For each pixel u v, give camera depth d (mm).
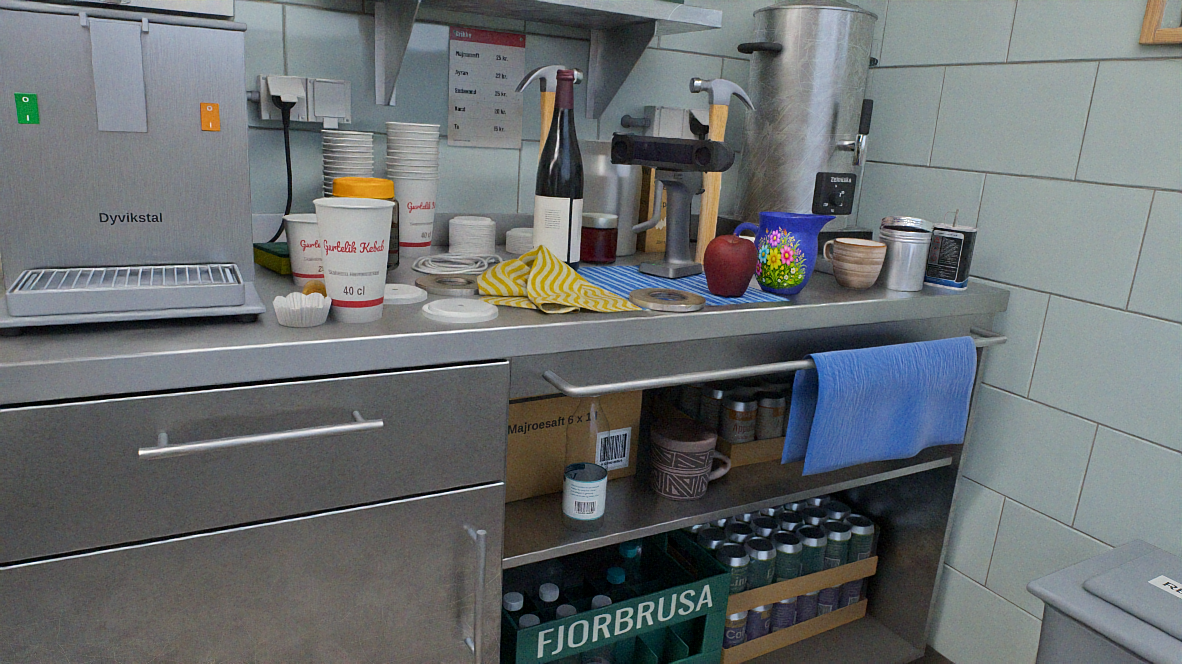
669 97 1621
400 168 1253
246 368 778
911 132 1590
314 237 1021
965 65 1474
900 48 1598
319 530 862
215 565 815
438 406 893
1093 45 1261
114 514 754
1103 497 1297
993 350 1461
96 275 872
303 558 861
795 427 1152
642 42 1367
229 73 894
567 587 1572
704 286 1214
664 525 1164
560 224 1200
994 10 1410
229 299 835
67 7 802
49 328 785
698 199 1724
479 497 951
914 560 1575
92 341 753
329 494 857
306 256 1028
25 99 802
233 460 797
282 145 1289
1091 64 1266
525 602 1515
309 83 1242
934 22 1523
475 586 936
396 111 1363
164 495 773
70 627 761
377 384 851
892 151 1635
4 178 817
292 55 1261
